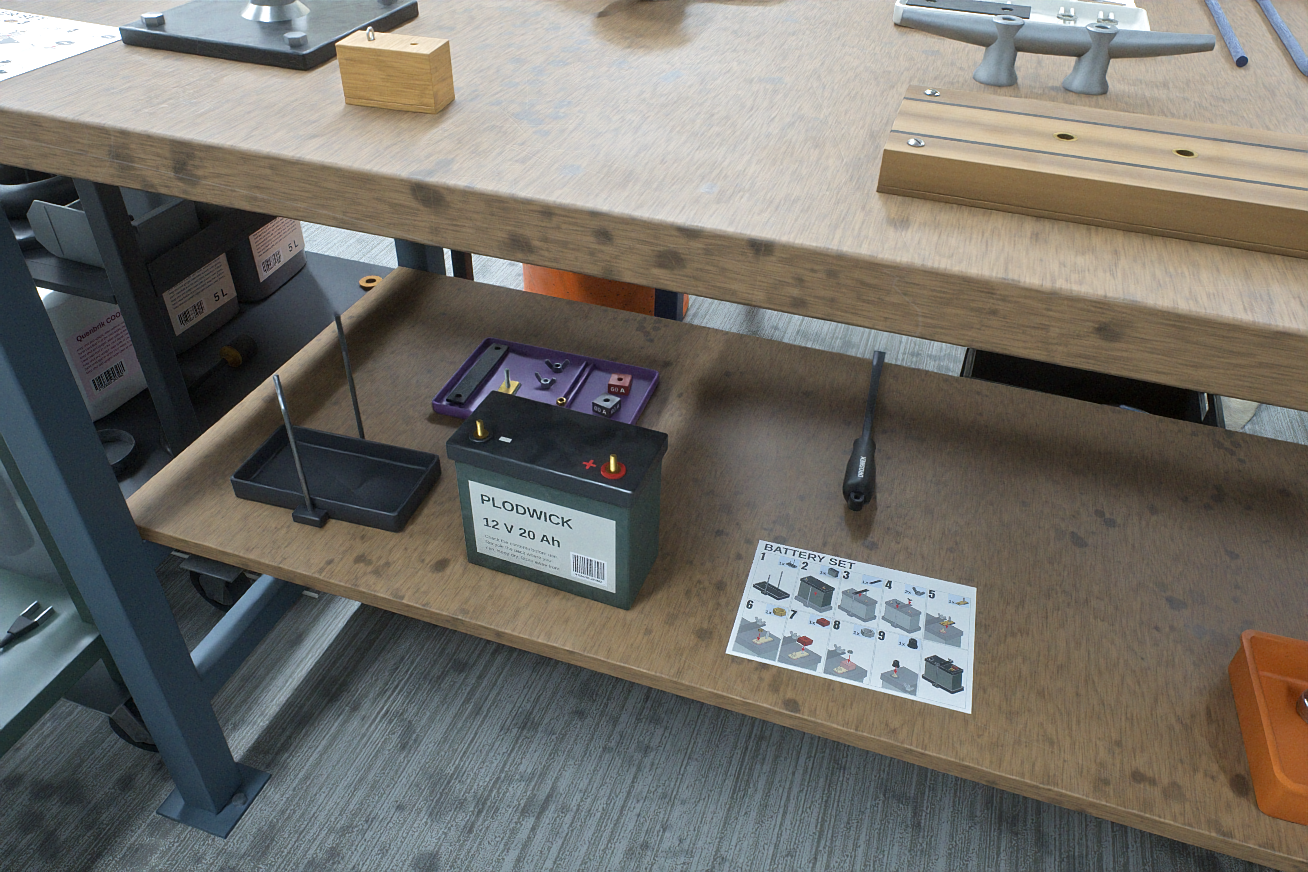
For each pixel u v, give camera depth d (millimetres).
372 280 1879
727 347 1235
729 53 699
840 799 1220
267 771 1229
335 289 1855
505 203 502
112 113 571
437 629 1419
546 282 2004
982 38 647
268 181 543
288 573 914
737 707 815
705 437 1086
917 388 1175
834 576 921
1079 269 450
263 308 1793
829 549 951
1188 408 1699
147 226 1094
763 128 582
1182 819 732
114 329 1490
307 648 1385
